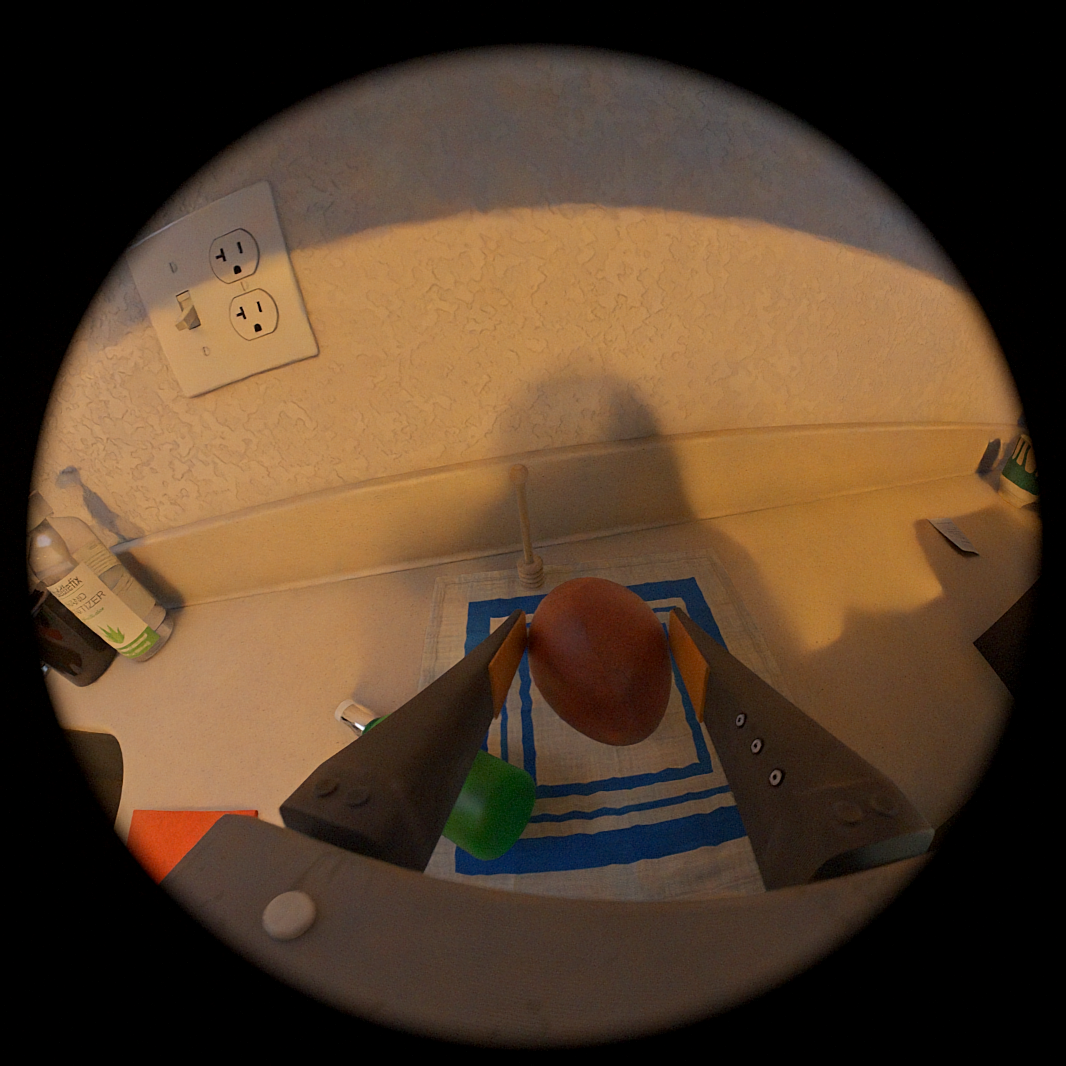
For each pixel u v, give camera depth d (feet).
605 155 0.476
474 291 0.635
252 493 0.839
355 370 0.697
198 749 0.621
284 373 0.662
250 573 0.958
